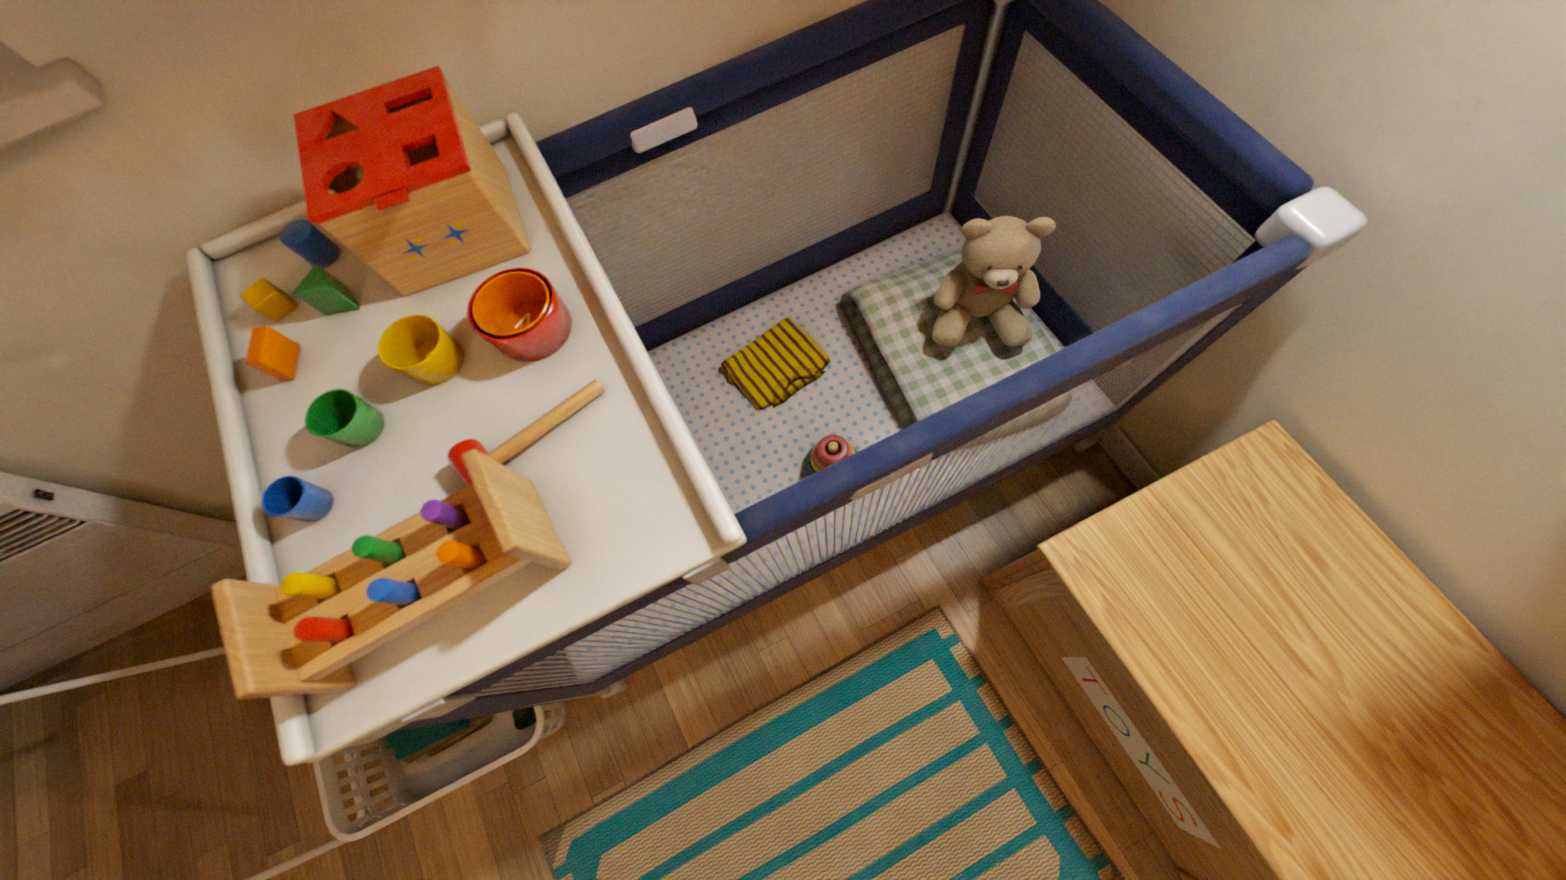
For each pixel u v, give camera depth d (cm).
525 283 63.6
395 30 65.0
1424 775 71.7
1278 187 68.3
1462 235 60.5
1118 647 79.4
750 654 124.6
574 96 80.1
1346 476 85.1
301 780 123.3
